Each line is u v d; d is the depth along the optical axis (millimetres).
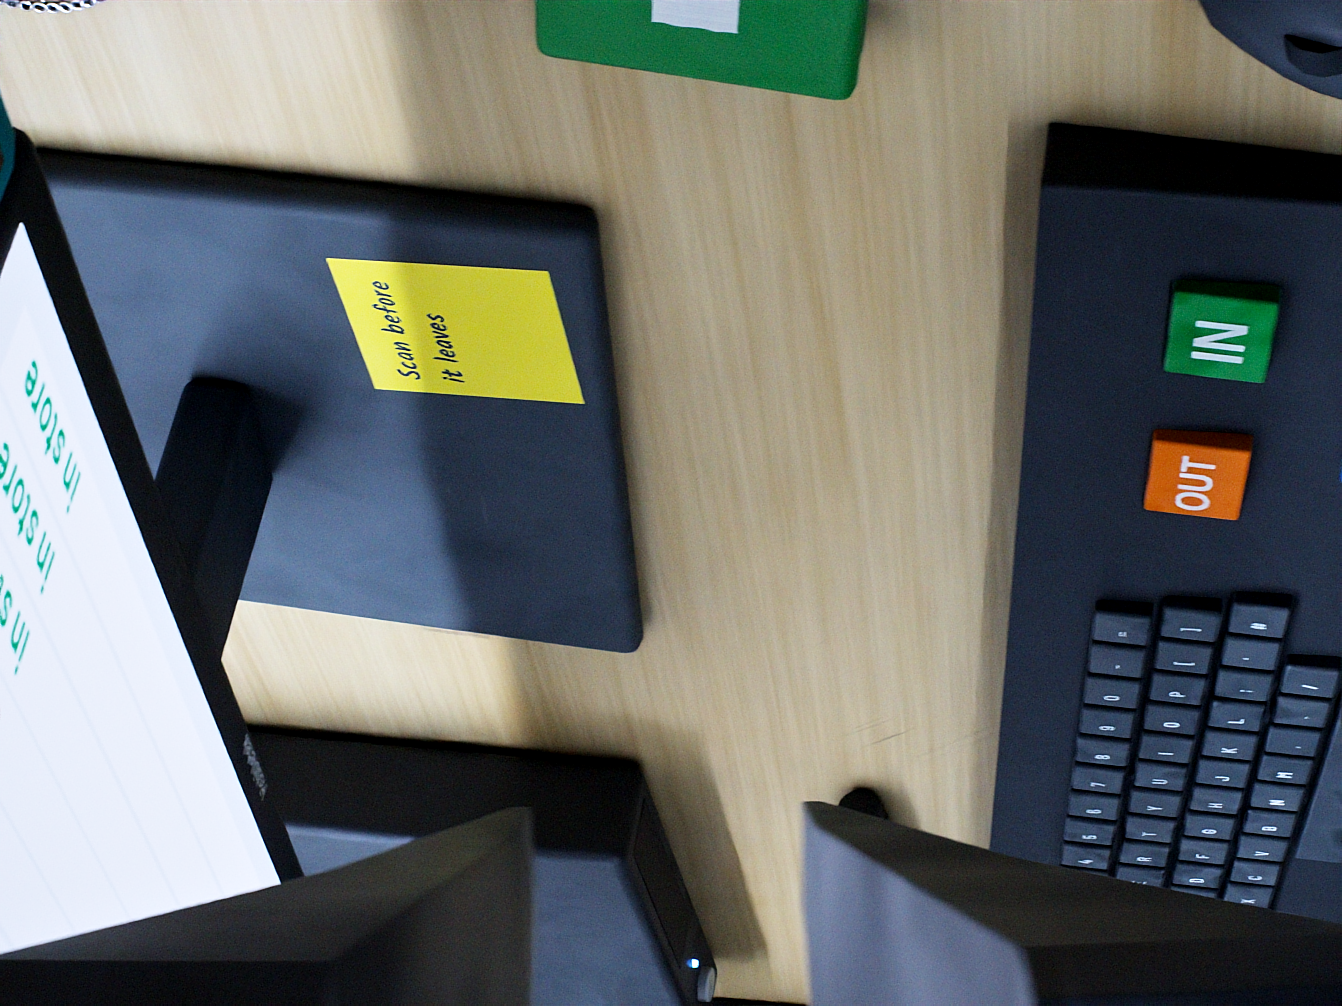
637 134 689
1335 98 630
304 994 156
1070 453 739
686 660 915
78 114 721
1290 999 155
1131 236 658
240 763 744
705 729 954
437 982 189
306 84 695
